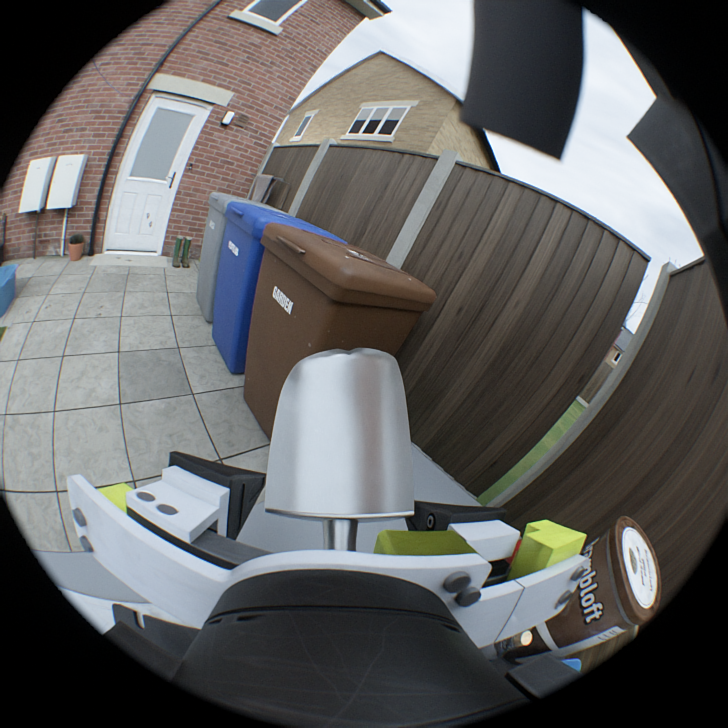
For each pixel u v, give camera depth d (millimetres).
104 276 1403
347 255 761
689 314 317
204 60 934
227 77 1337
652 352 538
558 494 660
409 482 108
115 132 853
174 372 1201
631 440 435
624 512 264
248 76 1490
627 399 590
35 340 483
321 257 694
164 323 1479
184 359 1332
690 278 324
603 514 341
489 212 1109
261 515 188
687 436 180
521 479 1073
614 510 304
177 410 1016
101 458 530
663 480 196
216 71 1175
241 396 1357
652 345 552
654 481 226
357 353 206
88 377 738
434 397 1378
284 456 126
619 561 63
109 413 715
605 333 802
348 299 706
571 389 918
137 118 958
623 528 103
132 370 1002
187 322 1644
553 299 956
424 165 1293
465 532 61
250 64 1353
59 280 910
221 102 1570
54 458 304
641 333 650
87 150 679
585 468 610
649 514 174
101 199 1250
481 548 54
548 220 927
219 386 1325
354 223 1667
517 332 1082
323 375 188
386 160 1463
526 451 1056
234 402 1289
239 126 1978
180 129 1527
